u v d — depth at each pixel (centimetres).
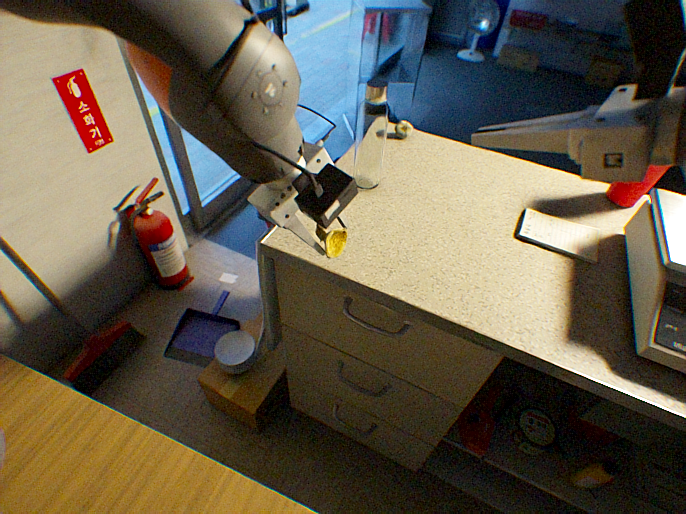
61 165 119.8
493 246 74.9
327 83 351.3
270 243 71.1
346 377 97.2
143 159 147.5
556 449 101.1
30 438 49.6
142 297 169.6
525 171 95.4
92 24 27.1
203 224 200.5
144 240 146.5
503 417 106.9
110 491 46.2
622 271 72.4
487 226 79.1
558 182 92.9
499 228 78.9
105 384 141.1
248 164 43.0
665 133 29.6
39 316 131.1
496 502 114.6
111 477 47.2
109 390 139.7
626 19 27.3
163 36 28.0
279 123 37.6
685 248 60.1
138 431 51.1
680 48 26.4
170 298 170.3
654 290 59.5
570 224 79.9
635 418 61.0
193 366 148.5
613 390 55.5
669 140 29.6
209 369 127.4
